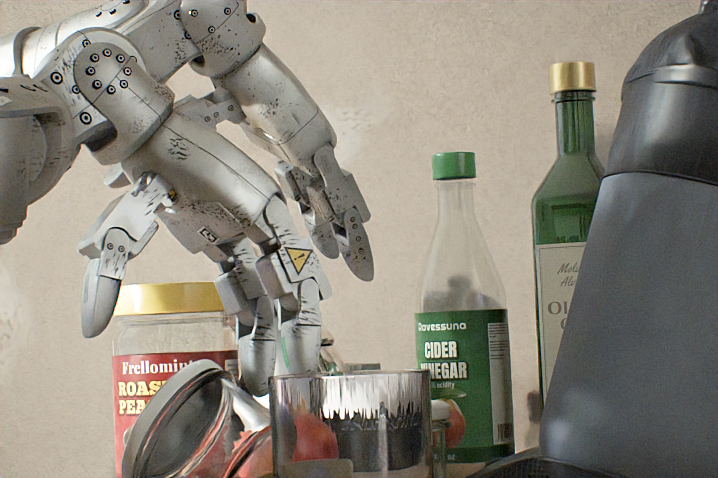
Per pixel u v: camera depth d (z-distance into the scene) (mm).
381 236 1433
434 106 1416
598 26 1358
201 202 976
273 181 979
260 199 971
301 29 1470
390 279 1428
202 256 1505
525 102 1382
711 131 923
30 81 884
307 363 971
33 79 929
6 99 814
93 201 1555
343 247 1166
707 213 917
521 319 1379
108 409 1542
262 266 982
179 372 987
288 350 978
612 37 1353
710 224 916
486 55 1398
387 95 1434
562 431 929
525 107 1382
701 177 920
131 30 1074
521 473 1079
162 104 970
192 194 975
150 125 964
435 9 1418
